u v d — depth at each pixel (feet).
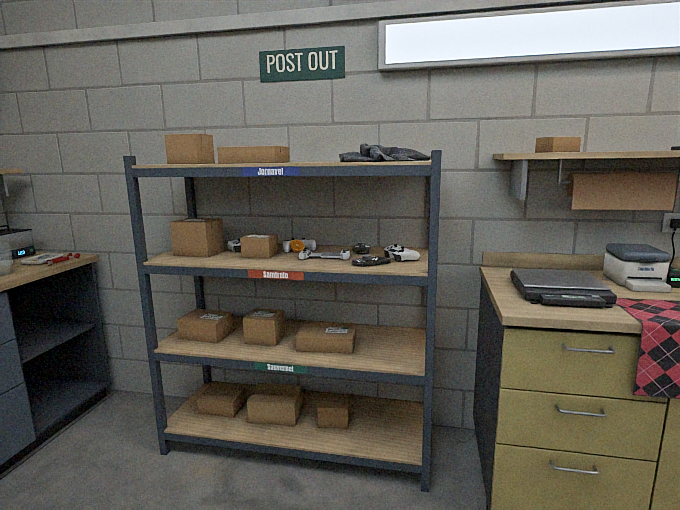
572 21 5.621
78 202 8.008
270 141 6.998
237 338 6.848
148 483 6.288
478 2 5.862
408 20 6.030
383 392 7.583
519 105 6.130
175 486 6.222
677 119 5.778
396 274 5.432
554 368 4.686
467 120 6.321
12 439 6.445
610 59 5.786
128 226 7.903
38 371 8.804
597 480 4.870
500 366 4.874
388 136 6.597
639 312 4.645
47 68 7.531
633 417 4.629
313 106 6.732
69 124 7.682
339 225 7.071
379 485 6.179
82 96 7.509
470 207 6.582
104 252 8.141
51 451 7.014
